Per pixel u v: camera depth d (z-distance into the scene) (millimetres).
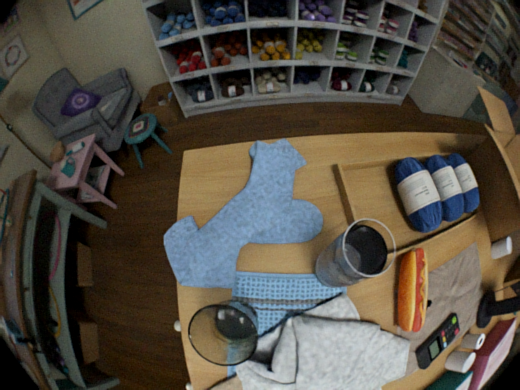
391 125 1478
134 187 1249
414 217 272
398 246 282
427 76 1349
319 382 149
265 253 297
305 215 316
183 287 269
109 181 1284
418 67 1177
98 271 924
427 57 1238
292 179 344
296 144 399
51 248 620
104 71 1193
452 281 229
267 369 162
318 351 179
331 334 196
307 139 405
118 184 1266
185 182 364
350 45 1348
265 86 1459
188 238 302
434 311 208
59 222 700
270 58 1279
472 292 198
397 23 892
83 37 784
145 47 1159
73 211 778
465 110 1487
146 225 1107
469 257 243
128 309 823
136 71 1335
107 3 645
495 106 241
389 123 1490
